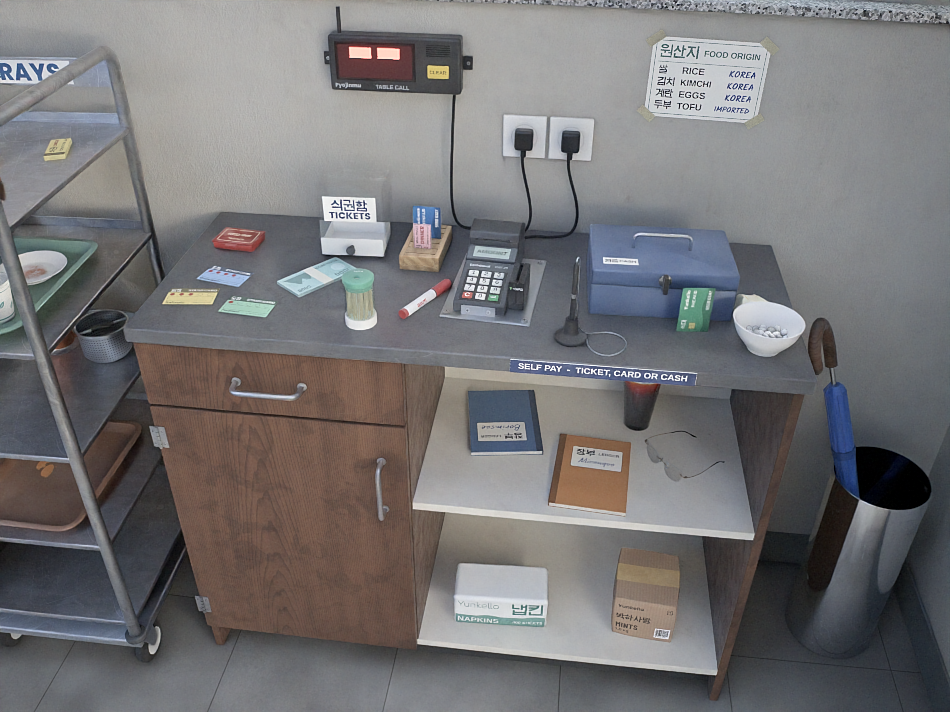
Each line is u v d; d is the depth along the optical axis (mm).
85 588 2009
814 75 1648
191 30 1753
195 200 1974
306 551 1866
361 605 1944
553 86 1726
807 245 1846
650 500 1785
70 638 1982
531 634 2030
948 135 1677
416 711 1988
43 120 1800
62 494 1917
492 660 2104
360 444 1672
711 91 1689
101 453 2032
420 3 1668
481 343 1536
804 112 1690
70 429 1617
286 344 1545
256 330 1567
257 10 1714
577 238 1871
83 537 1815
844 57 1622
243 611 2013
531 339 1547
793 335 1505
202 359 1604
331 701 2008
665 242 1653
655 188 1819
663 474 1850
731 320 1602
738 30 1621
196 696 2014
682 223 1855
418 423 1779
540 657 2083
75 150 1667
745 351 1518
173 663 2088
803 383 1453
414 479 1781
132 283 2127
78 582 2023
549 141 1782
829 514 1938
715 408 2038
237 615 2024
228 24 1737
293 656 2109
